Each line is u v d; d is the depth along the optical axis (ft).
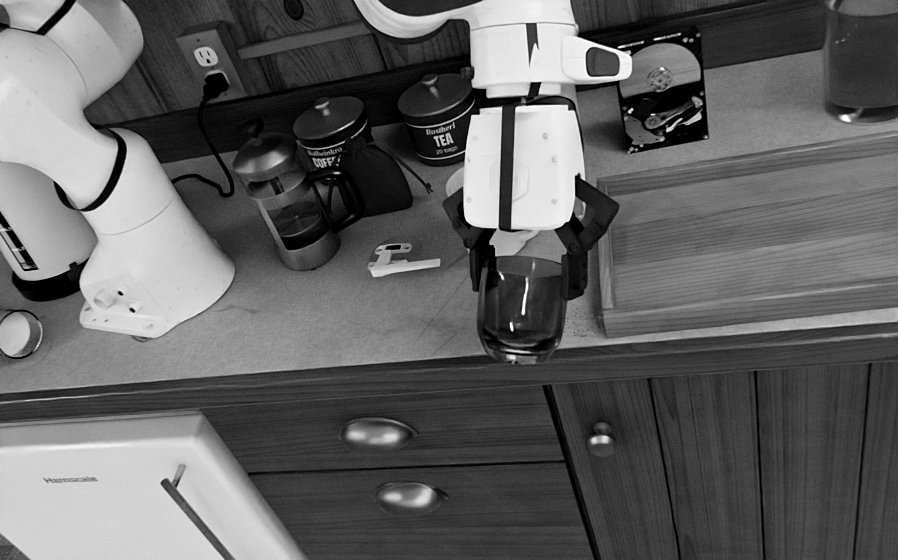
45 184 3.688
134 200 3.165
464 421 3.127
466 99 3.651
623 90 3.274
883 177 2.881
